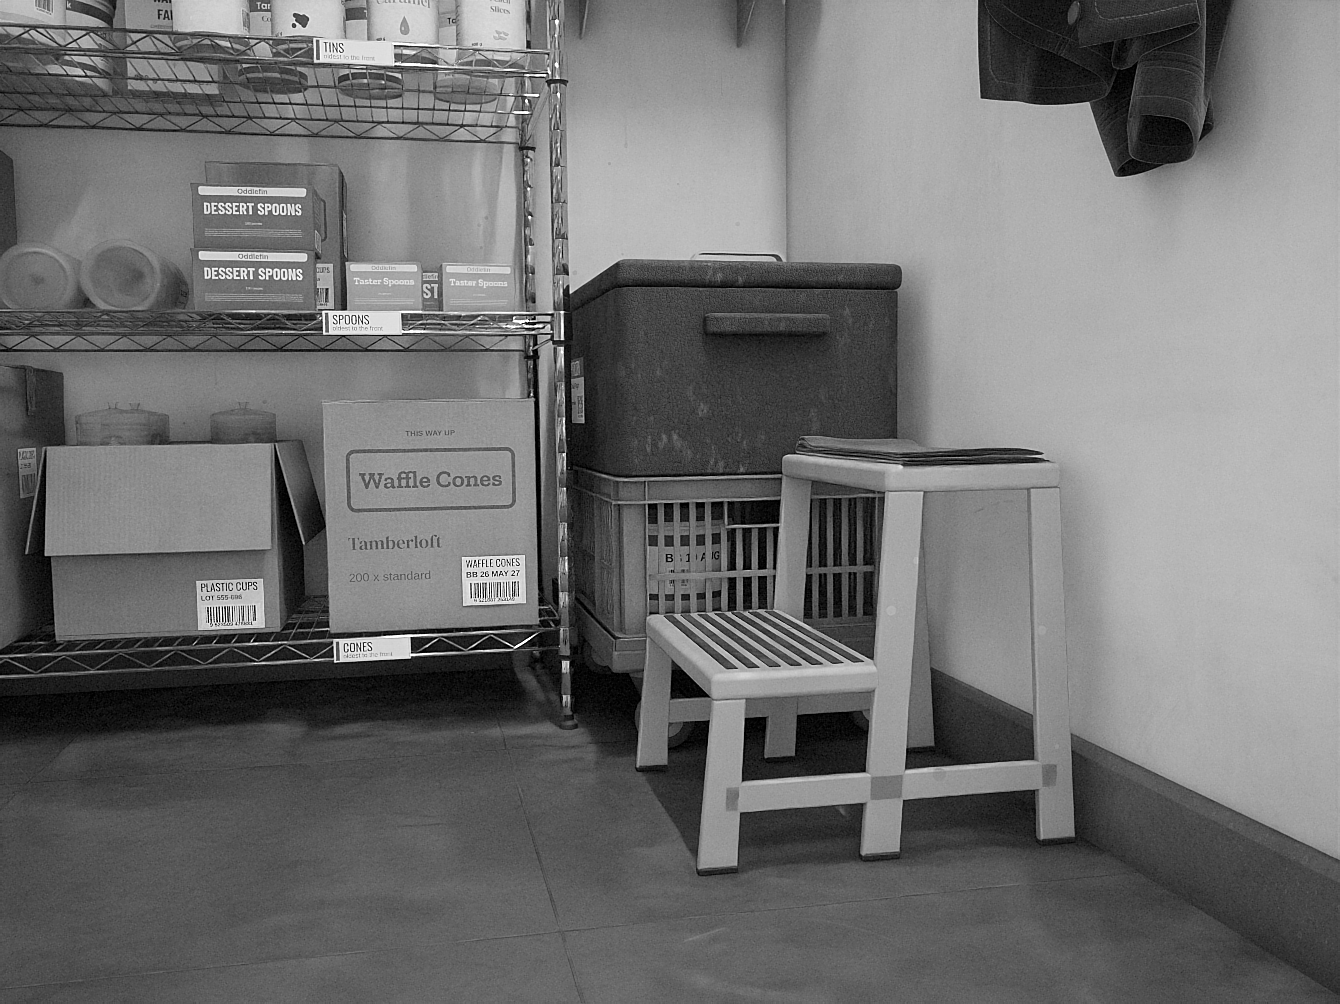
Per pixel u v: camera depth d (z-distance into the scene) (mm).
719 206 2216
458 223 2118
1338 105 920
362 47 1617
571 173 2154
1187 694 1119
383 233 2093
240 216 1677
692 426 1573
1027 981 958
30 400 1768
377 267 1717
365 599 1710
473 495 1727
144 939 1056
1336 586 935
